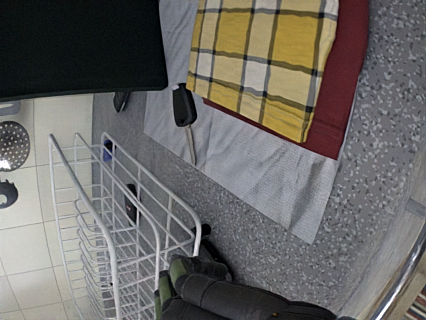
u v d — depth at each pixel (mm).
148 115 428
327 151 213
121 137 520
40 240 666
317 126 214
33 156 589
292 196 250
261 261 289
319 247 234
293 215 252
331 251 224
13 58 258
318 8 179
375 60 175
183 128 362
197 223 324
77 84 306
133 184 503
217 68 274
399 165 173
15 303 662
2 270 611
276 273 275
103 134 525
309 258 243
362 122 192
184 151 367
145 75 357
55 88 290
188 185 372
